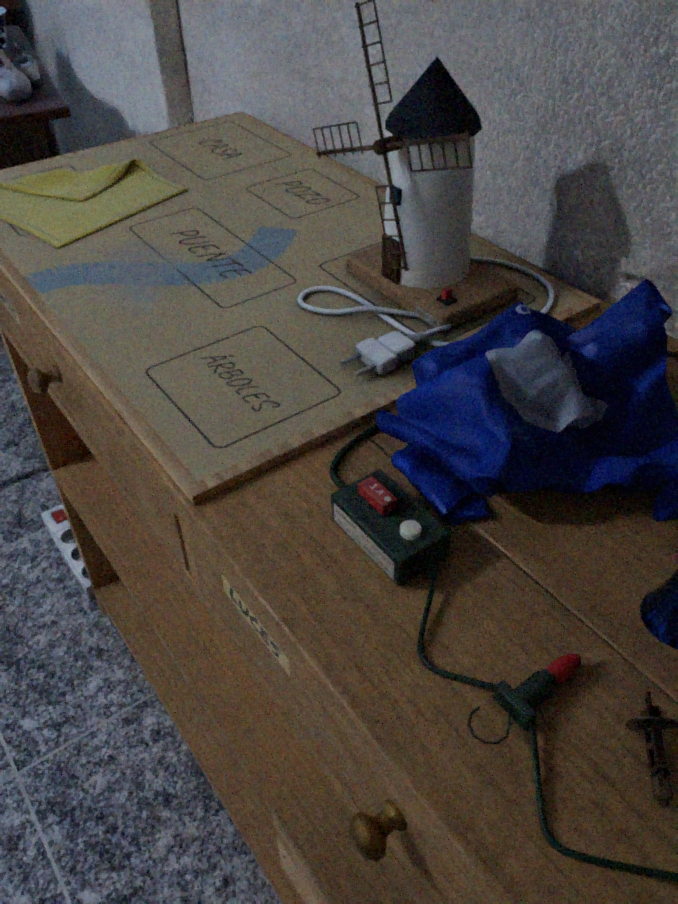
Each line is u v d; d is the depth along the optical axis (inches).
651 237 25.73
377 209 32.69
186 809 45.06
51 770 46.96
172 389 23.63
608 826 14.17
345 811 30.78
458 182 24.61
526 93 27.55
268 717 33.82
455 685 16.33
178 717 46.12
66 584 57.45
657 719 14.75
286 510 20.20
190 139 38.99
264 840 40.85
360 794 19.83
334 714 16.85
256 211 32.75
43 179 34.73
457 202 25.01
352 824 17.53
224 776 43.42
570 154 27.05
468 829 14.17
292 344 25.32
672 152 23.95
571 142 26.82
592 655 16.82
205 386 23.71
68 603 56.16
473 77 29.26
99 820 44.71
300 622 17.58
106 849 43.53
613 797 14.56
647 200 25.31
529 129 28.07
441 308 25.63
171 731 48.64
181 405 23.03
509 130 28.84
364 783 19.16
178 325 26.29
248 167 36.25
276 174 35.59
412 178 24.43
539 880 13.52
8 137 72.67
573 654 16.37
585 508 20.06
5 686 51.25
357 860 29.43
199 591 25.97
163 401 23.19
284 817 30.66
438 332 25.30
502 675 16.49
